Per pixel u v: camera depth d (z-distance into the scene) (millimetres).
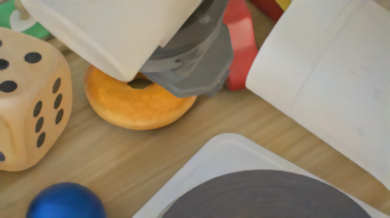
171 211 785
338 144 446
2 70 839
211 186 804
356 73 427
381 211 865
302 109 444
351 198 801
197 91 655
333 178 889
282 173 816
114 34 447
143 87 957
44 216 777
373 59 427
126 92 901
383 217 810
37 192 865
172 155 900
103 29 444
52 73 845
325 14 433
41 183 872
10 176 876
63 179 876
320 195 802
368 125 429
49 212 776
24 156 850
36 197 794
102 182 875
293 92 441
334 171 894
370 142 432
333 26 432
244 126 927
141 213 803
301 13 434
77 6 443
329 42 430
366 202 871
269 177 813
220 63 655
